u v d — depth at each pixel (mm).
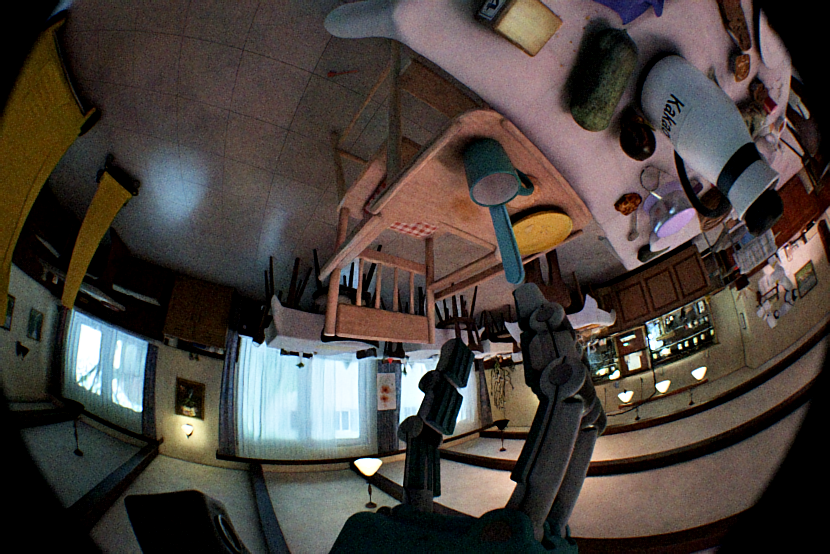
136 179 1010
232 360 2660
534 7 110
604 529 593
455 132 271
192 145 951
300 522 1237
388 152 484
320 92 869
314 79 809
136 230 1510
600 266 2688
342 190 774
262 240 1868
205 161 1072
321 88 852
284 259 2180
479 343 2593
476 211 429
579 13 132
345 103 933
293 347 2359
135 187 1002
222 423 2155
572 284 3230
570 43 168
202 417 2107
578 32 153
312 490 2006
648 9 85
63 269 775
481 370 5291
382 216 458
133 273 1920
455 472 2743
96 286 1139
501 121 262
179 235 1685
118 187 858
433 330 763
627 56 127
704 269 1810
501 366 5934
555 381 57
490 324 5269
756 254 523
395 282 756
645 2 77
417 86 612
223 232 1718
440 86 612
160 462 1202
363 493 2108
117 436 1002
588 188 384
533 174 345
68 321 1041
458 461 3181
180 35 430
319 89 855
